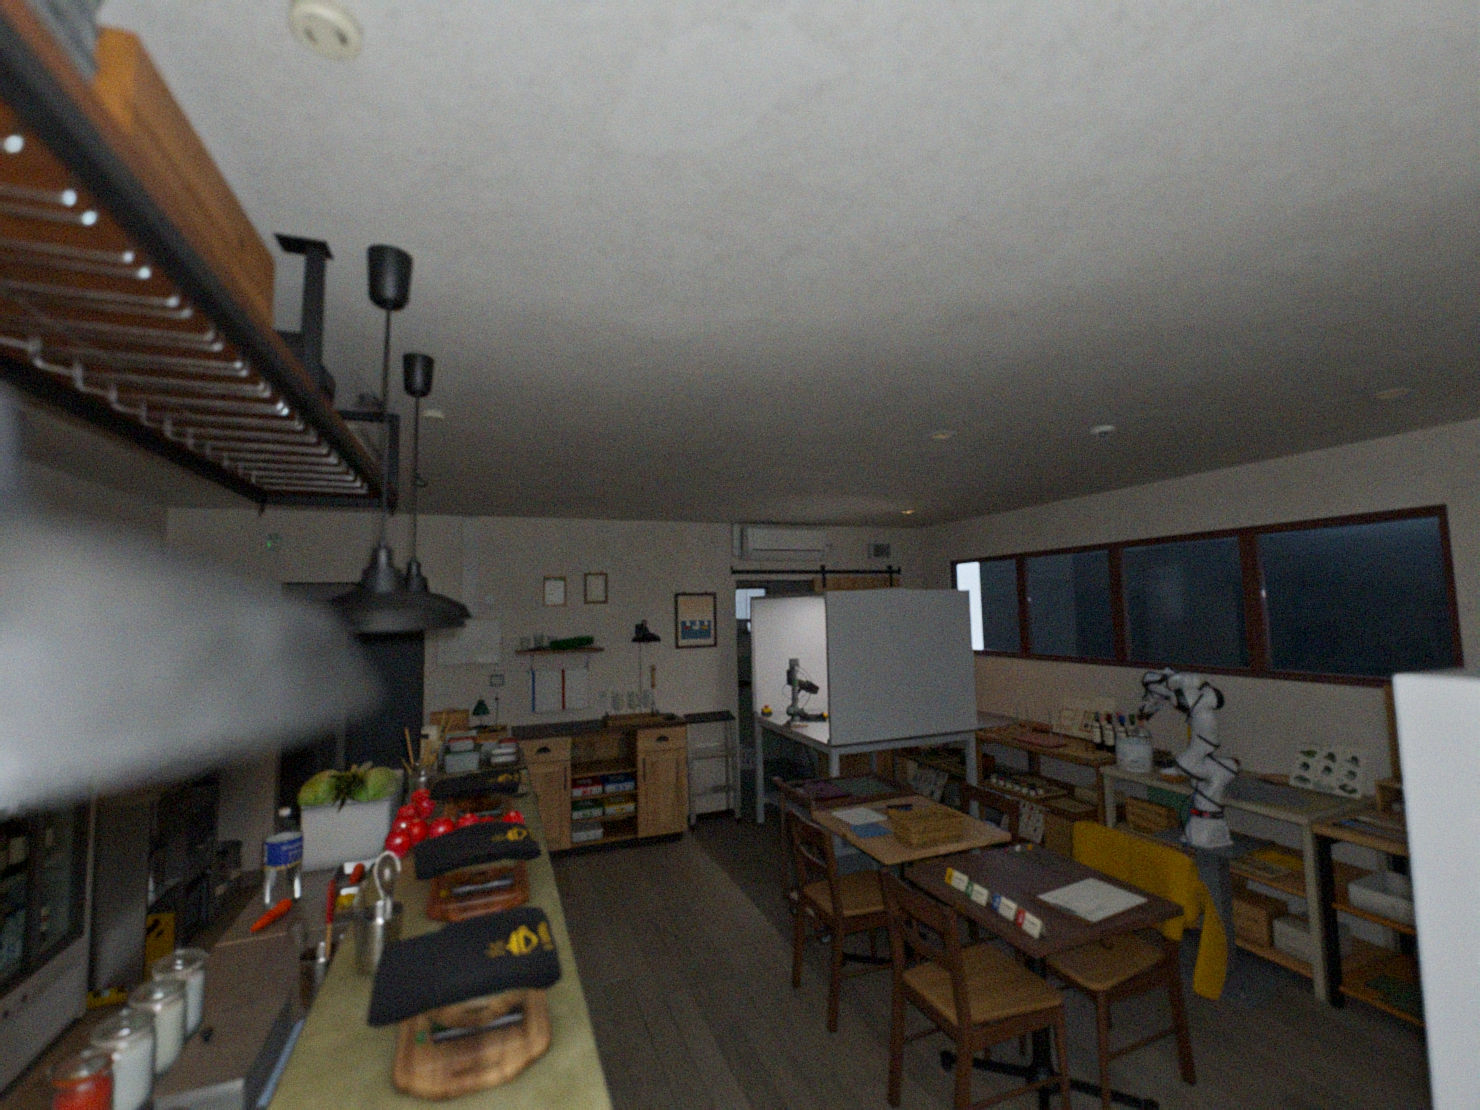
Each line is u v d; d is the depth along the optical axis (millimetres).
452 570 4822
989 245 1343
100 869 2900
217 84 890
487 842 1731
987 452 3204
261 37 820
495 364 1927
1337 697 3224
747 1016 2761
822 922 3309
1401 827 2709
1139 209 1228
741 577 5669
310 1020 1201
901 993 2279
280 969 1742
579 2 784
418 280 1432
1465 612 2797
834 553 6032
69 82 511
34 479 2972
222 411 1311
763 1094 2313
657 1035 2650
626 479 3667
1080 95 947
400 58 857
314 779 2478
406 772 6498
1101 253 1383
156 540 4080
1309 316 1715
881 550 6224
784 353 1895
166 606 187
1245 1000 2759
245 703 190
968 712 4437
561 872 4338
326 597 6306
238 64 859
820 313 1640
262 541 4400
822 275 1452
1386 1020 2619
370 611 1142
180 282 748
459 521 4869
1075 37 848
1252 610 3619
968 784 3391
